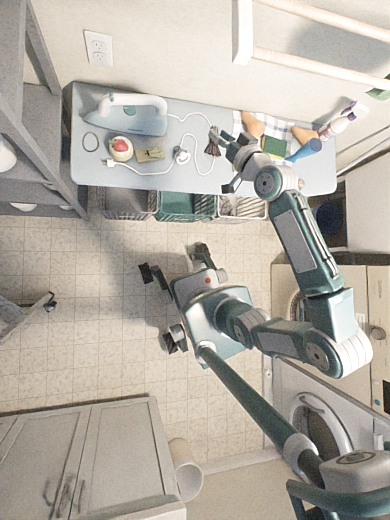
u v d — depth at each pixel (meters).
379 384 1.150
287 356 0.641
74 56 0.757
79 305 1.645
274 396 1.942
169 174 0.923
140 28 0.666
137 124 0.843
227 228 1.952
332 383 1.411
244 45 0.329
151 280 1.668
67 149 1.208
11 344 1.533
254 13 0.626
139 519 0.830
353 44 0.715
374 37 0.409
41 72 0.821
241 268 1.966
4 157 0.759
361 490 0.294
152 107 0.841
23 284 1.566
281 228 0.504
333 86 0.886
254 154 0.518
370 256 2.017
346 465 0.324
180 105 0.948
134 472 1.051
